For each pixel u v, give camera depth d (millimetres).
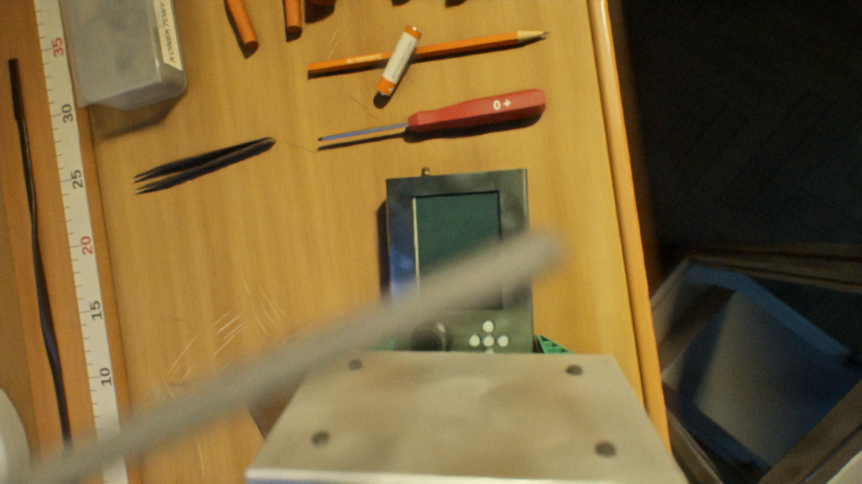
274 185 311
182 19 322
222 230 321
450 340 257
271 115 310
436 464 137
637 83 1050
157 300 334
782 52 985
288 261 310
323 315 306
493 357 196
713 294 861
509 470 133
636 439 144
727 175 1016
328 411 164
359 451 143
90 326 332
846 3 957
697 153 1027
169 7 313
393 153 292
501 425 153
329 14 298
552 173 271
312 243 306
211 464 329
